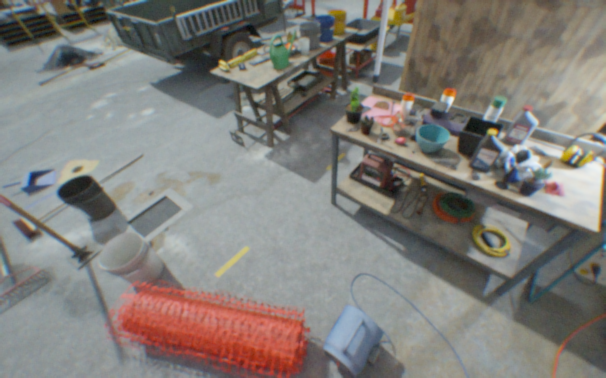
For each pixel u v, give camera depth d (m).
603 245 1.354
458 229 1.914
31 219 1.833
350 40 4.017
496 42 1.605
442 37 1.765
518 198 1.310
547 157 1.494
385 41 4.758
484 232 1.846
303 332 1.641
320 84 3.492
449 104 1.692
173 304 1.586
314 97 3.784
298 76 3.612
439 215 1.990
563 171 1.414
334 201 2.402
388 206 2.099
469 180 1.413
